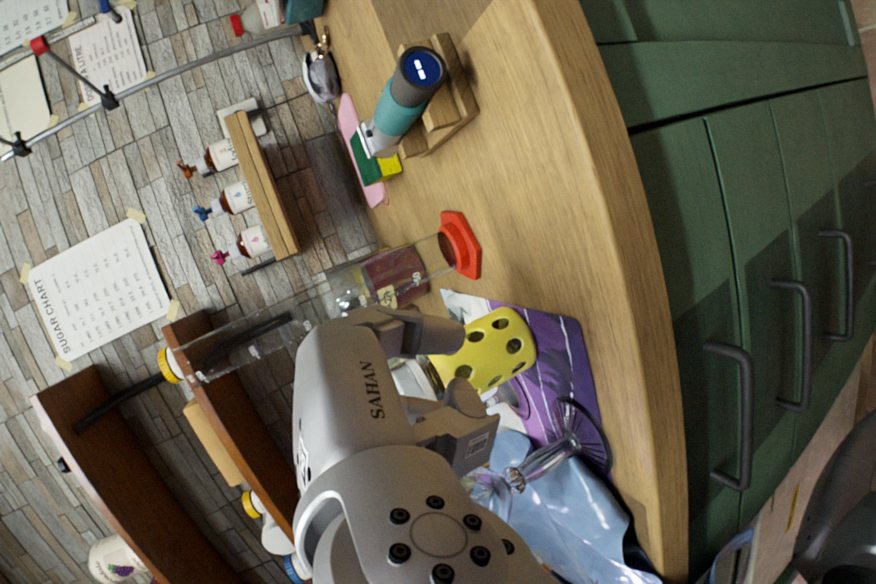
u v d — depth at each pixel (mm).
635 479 235
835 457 342
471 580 68
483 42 192
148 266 628
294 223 727
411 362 287
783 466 330
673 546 239
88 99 536
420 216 440
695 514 261
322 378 130
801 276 287
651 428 205
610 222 175
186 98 617
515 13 158
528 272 267
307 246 741
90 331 594
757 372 268
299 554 96
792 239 273
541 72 165
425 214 421
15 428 543
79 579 605
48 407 434
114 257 600
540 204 218
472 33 196
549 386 307
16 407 544
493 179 255
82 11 500
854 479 298
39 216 535
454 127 249
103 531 629
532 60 166
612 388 224
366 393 131
